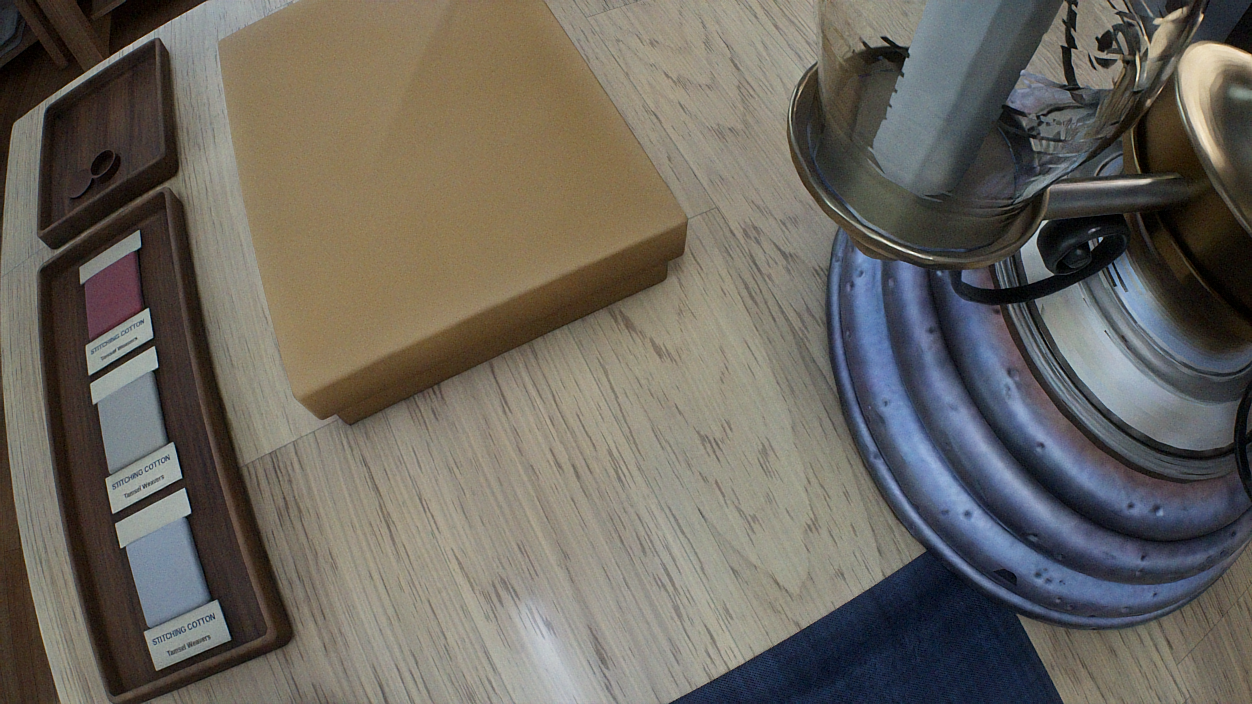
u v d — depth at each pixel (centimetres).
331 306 26.6
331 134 29.7
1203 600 27.5
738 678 26.7
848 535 28.9
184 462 28.8
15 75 155.7
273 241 27.7
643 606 27.8
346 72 31.1
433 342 26.8
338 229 27.9
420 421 30.3
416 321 26.4
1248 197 16.8
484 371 31.2
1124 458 23.3
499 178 28.8
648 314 32.4
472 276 27.2
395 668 26.5
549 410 30.7
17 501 27.8
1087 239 19.8
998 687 26.4
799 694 26.5
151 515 27.5
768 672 26.8
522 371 31.3
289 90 30.8
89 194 34.3
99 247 32.7
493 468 29.7
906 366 27.2
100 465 28.5
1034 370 24.7
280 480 29.1
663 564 28.4
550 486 29.5
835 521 29.1
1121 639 27.0
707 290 32.9
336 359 25.8
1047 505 24.4
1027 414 24.4
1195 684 25.9
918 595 27.9
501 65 31.2
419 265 27.3
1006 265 25.7
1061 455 23.9
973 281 26.3
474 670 26.6
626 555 28.5
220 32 39.5
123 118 36.5
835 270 32.3
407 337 26.2
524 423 30.4
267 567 27.3
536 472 29.7
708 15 39.5
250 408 30.3
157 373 30.3
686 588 28.1
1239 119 17.5
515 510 29.1
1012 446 24.8
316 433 30.0
